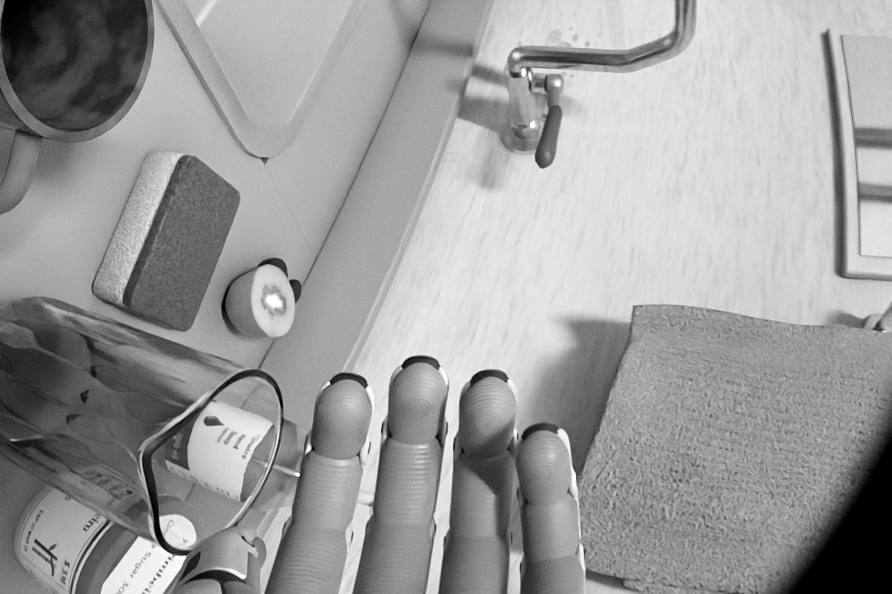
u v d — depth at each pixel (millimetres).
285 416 507
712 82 543
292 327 565
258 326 472
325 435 150
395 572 132
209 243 435
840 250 365
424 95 681
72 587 326
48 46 329
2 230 359
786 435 269
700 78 554
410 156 636
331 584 134
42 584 385
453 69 686
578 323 470
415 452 148
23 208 368
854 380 258
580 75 636
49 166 380
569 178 566
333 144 615
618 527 300
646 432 328
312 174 590
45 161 378
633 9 655
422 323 542
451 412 473
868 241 342
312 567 137
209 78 471
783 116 473
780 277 389
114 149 416
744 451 282
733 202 456
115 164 417
